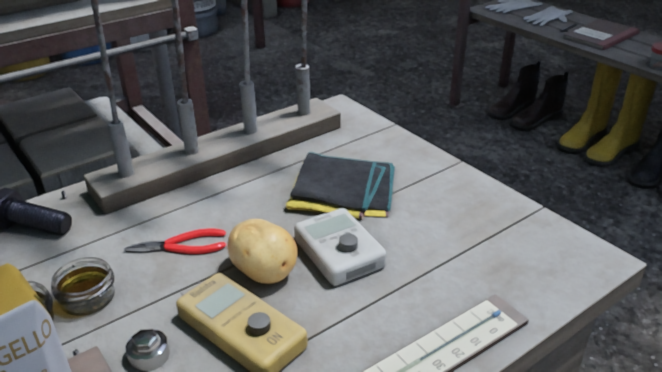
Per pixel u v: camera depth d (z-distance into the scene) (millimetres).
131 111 1837
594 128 2665
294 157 966
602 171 2500
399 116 2914
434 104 3013
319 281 732
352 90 3155
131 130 1612
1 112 1573
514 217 831
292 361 633
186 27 1336
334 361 633
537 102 2819
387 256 768
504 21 2651
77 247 791
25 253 781
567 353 739
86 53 3421
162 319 684
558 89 2784
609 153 2526
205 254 775
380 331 666
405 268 749
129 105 1826
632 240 2135
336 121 1029
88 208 859
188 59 1371
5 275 441
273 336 624
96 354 628
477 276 736
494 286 721
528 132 2772
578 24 2610
